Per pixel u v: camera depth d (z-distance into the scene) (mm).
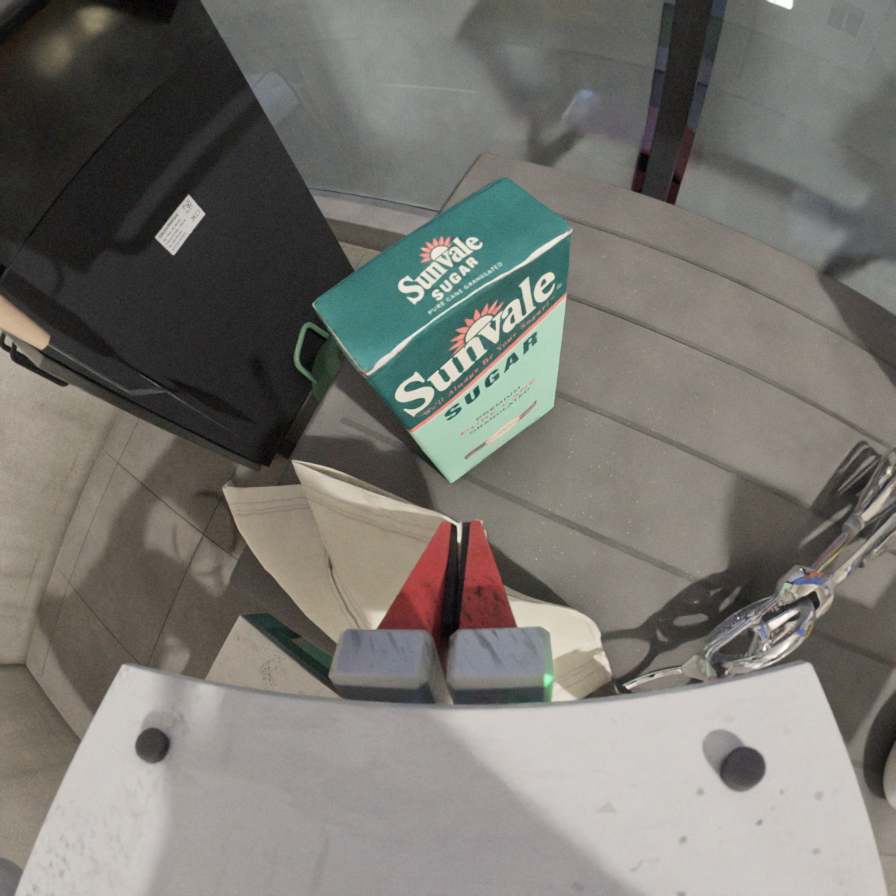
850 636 219
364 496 154
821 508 250
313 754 51
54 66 223
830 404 267
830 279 293
